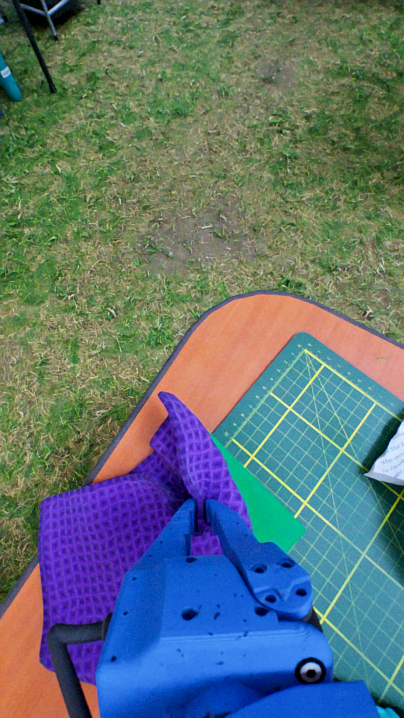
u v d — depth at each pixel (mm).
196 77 1484
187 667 74
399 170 1254
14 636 197
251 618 79
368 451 221
